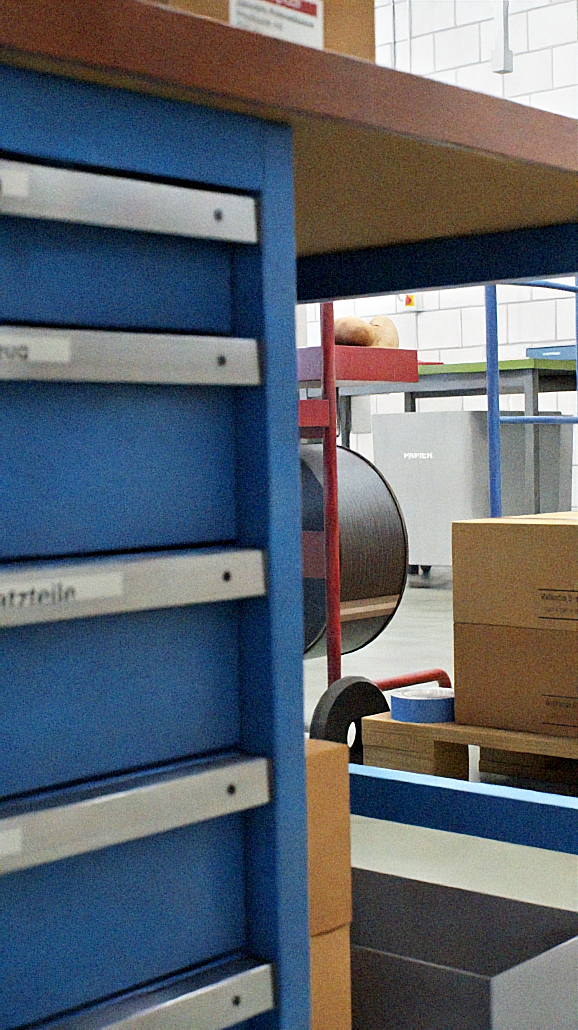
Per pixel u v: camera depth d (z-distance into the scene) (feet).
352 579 8.983
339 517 8.942
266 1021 3.556
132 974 3.313
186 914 3.430
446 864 7.194
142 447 3.318
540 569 7.779
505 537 7.913
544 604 7.772
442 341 30.284
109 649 3.255
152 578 3.220
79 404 3.187
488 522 7.984
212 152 3.334
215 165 3.342
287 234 3.509
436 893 5.474
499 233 5.394
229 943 3.532
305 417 8.570
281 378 3.500
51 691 3.141
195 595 3.309
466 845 7.529
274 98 3.327
